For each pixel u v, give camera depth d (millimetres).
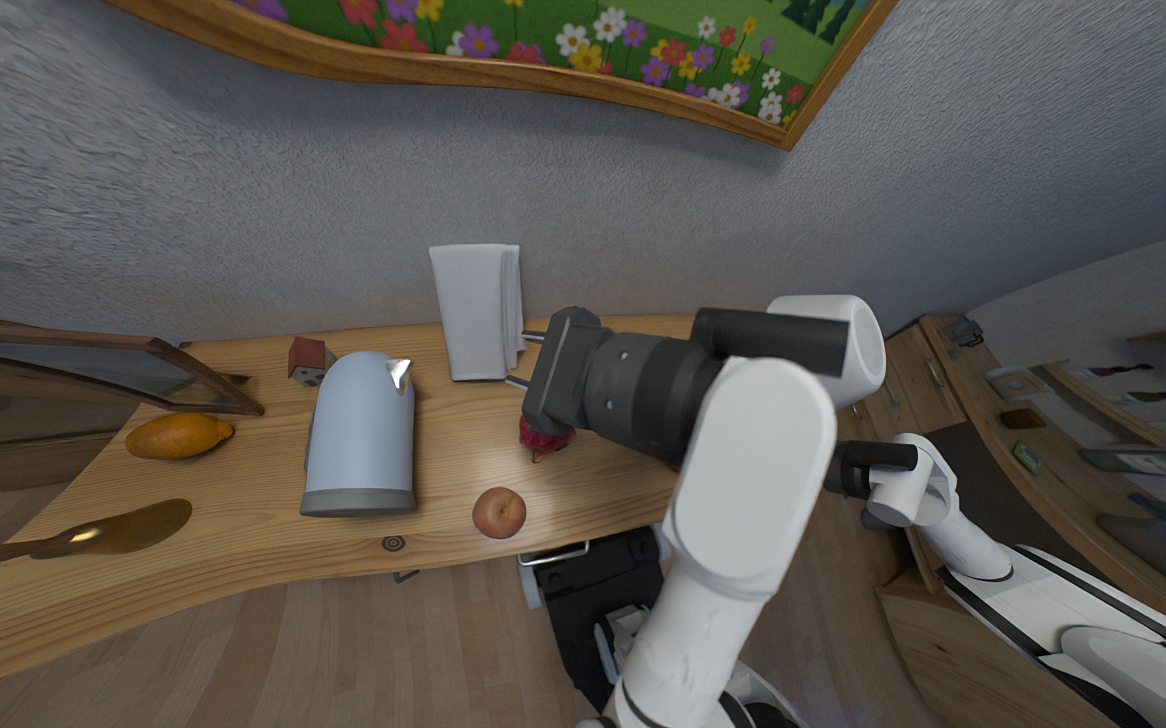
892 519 337
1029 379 986
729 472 141
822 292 807
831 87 280
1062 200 589
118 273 326
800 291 779
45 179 251
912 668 1209
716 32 233
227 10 172
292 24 181
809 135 362
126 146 234
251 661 798
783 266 658
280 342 490
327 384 372
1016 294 1164
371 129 263
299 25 182
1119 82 376
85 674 757
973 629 1026
